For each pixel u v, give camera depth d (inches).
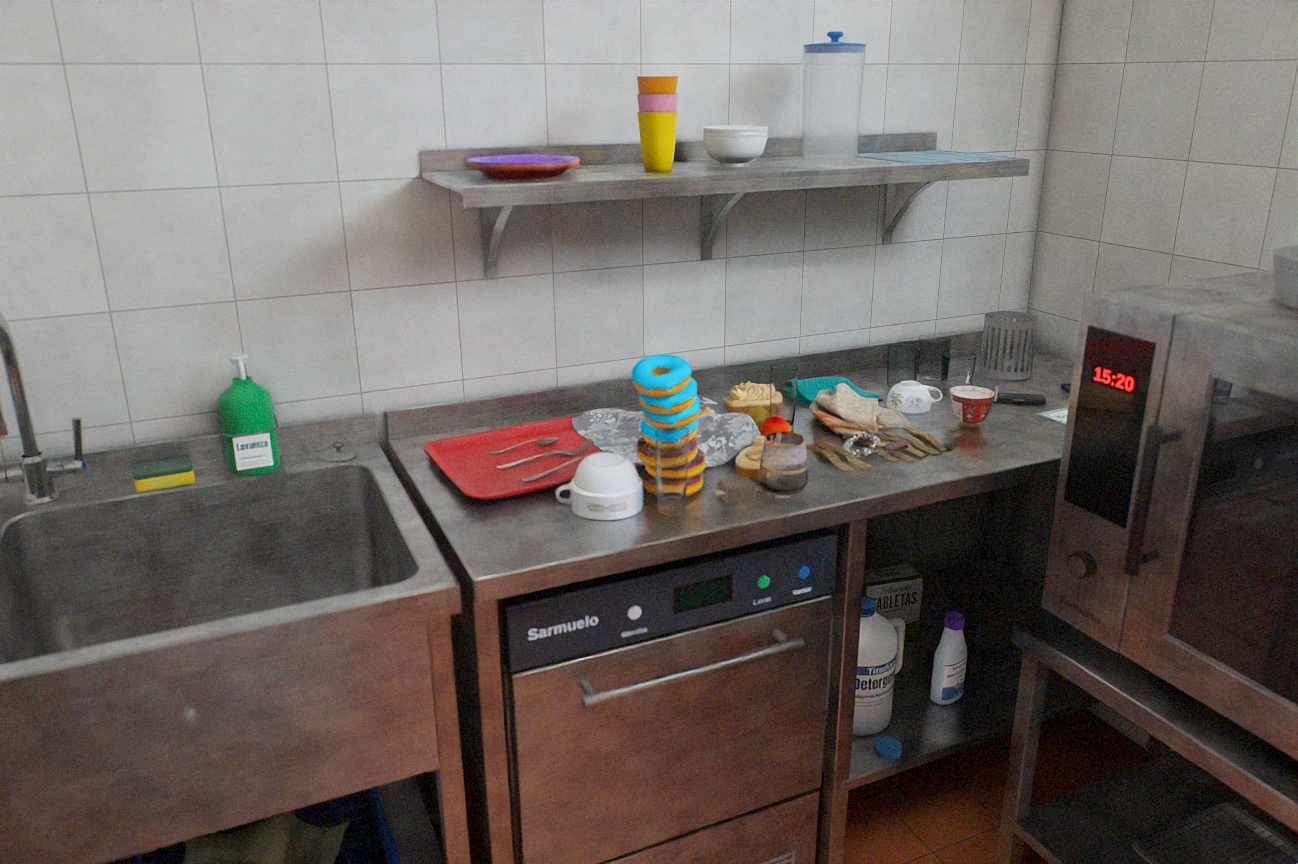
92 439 68.81
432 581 55.56
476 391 79.64
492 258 76.17
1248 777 56.41
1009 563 109.98
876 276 92.98
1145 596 62.56
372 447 75.73
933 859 83.13
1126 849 73.41
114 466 69.33
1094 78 90.89
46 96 61.94
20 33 60.46
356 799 78.24
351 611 53.09
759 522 63.00
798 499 66.00
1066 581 68.41
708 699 67.66
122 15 62.37
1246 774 56.52
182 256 67.81
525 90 74.26
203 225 67.79
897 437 76.87
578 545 59.68
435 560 57.91
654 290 83.67
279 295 71.19
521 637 59.91
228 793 53.44
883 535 103.15
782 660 69.49
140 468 68.54
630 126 78.54
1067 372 93.84
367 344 74.87
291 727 53.86
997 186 95.90
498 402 80.04
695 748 68.48
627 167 75.74
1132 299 61.52
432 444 73.80
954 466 71.43
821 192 87.75
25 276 64.30
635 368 63.04
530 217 77.29
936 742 79.10
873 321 94.39
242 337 70.98
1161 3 83.77
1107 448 63.56
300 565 73.26
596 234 80.01
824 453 72.83
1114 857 72.66
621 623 62.72
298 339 72.65
